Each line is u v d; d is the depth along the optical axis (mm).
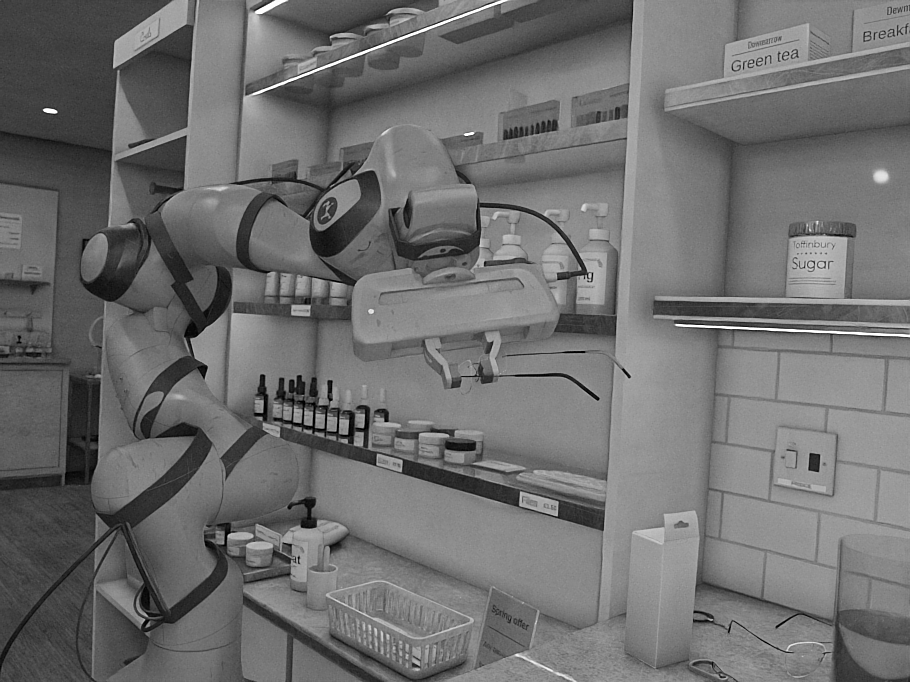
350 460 1909
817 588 1074
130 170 2203
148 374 982
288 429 1664
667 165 1078
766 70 925
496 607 1105
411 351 732
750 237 1178
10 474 5040
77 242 5747
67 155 5662
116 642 2240
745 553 1155
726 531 1179
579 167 1409
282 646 1388
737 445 1170
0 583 3395
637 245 1037
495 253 1342
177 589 885
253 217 956
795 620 1056
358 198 805
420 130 834
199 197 989
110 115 4768
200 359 1835
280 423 1973
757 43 1010
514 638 1061
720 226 1188
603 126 1072
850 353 1052
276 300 1869
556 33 1457
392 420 1791
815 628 1028
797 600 1094
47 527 4303
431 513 1682
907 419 995
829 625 1041
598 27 1384
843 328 872
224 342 1875
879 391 1022
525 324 732
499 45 1568
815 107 967
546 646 933
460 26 1425
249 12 1853
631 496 1058
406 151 810
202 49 1796
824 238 932
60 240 5663
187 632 889
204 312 1117
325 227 821
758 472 1144
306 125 1979
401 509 1758
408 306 725
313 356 2030
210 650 899
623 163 1338
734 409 1176
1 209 5360
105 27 3240
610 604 1038
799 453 1091
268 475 943
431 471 1318
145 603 924
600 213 1204
